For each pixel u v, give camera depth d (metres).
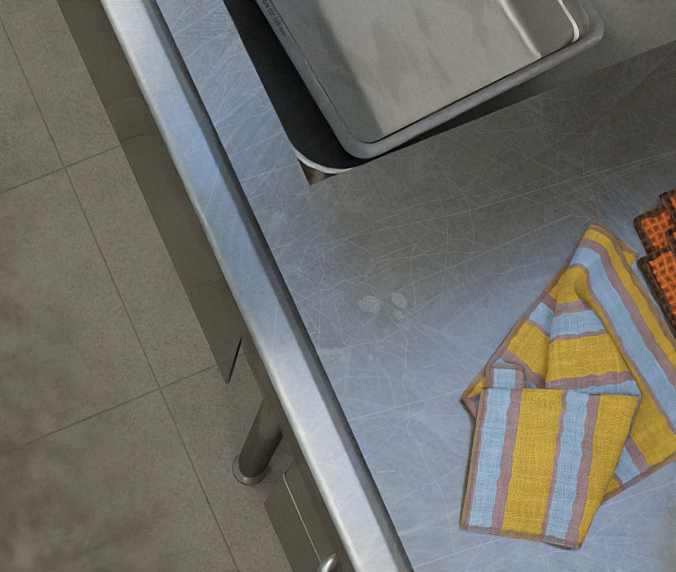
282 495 1.697
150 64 1.217
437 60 1.582
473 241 1.202
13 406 2.088
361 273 1.197
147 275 2.124
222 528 2.057
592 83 1.229
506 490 1.156
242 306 1.180
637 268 1.199
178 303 2.117
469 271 1.197
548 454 1.153
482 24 1.591
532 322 1.188
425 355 1.184
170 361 2.101
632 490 1.164
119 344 2.105
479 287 1.195
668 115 1.224
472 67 1.581
